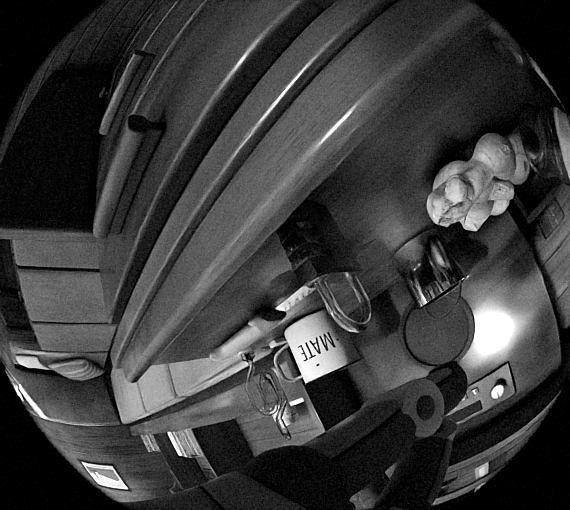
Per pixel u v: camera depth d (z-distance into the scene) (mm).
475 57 108
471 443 299
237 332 340
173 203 207
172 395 805
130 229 237
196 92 165
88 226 409
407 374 459
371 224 243
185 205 156
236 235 127
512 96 149
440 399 61
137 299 214
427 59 72
